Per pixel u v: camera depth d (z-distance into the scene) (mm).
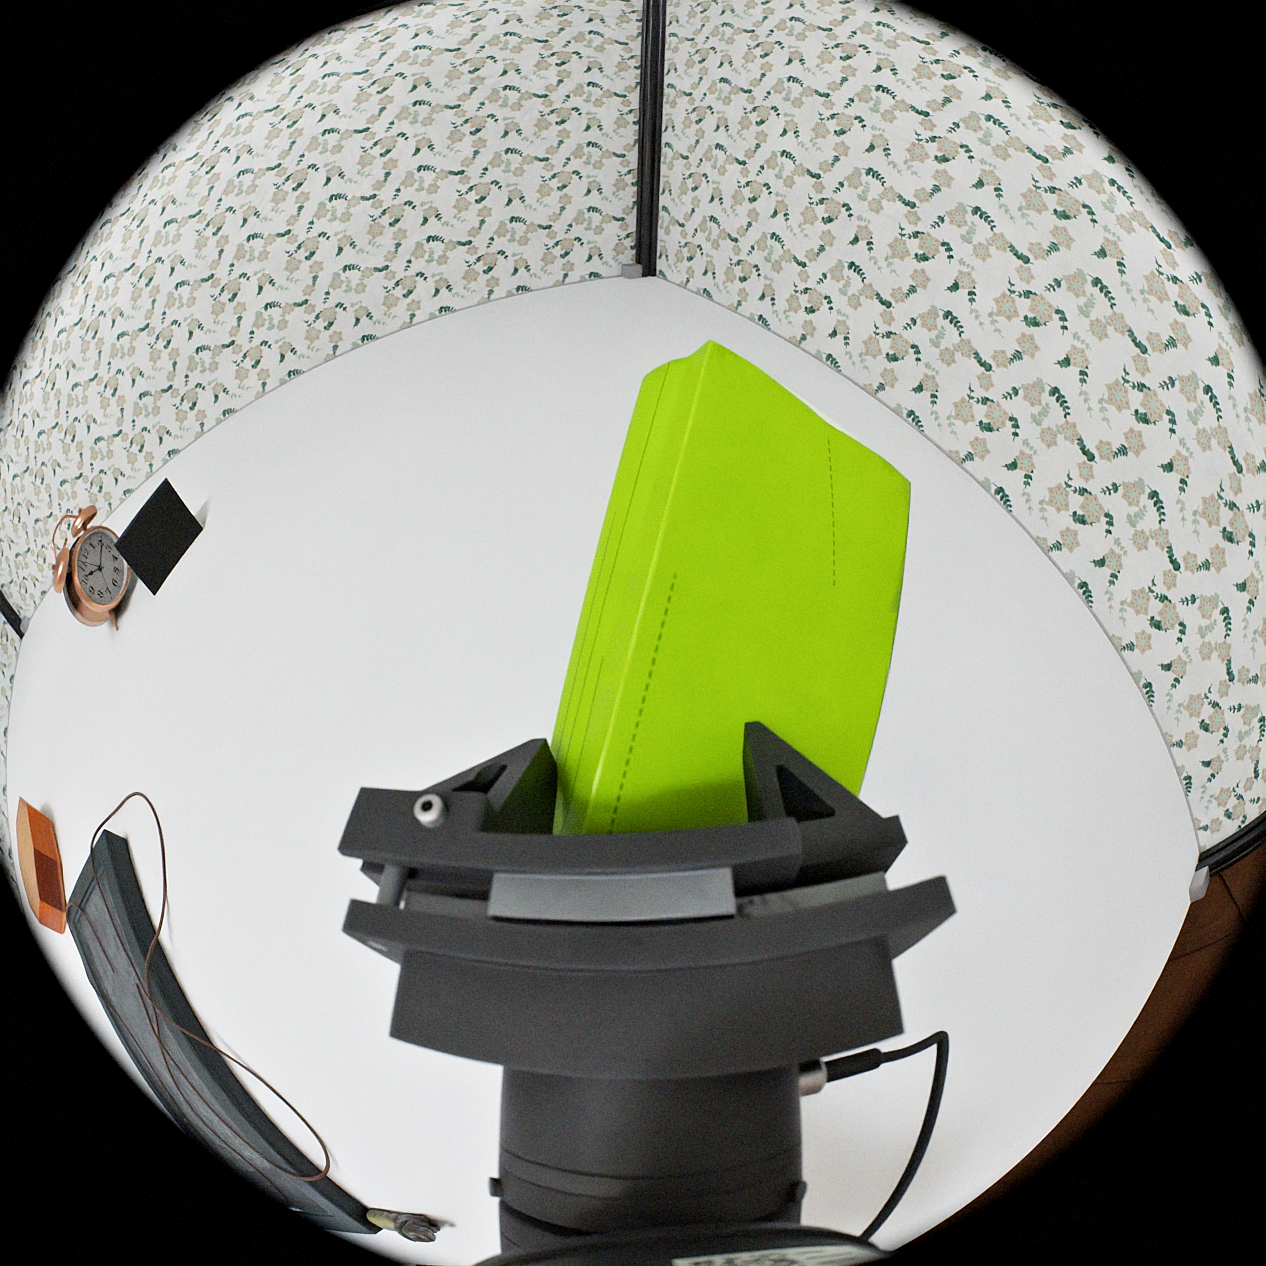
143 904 141
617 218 596
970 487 393
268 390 517
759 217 444
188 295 283
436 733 250
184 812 198
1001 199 171
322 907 187
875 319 407
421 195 411
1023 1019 133
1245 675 105
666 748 122
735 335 545
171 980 111
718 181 448
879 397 467
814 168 320
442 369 488
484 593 303
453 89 256
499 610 296
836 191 325
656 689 120
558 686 268
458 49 176
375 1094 123
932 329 350
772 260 479
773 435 137
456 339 542
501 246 557
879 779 239
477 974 57
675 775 123
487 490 358
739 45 197
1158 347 118
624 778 117
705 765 128
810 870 89
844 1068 59
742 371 132
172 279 235
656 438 138
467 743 248
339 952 173
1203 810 152
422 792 83
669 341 521
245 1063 101
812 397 458
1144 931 129
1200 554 157
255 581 309
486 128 353
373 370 507
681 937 58
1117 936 141
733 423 130
